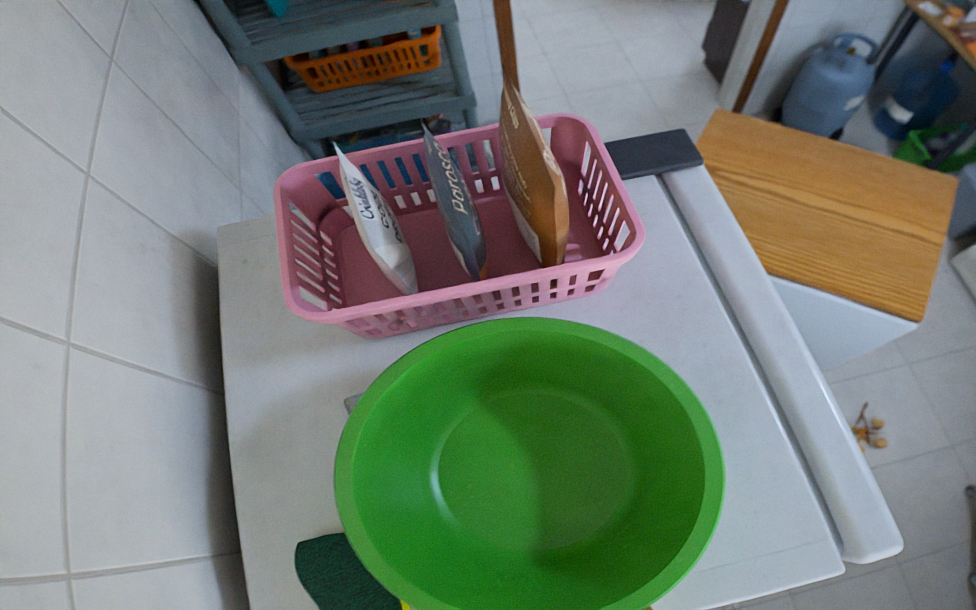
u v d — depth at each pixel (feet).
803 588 5.839
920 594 5.672
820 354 5.932
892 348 7.002
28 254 1.245
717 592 1.442
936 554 5.850
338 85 3.900
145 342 1.627
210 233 2.267
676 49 9.703
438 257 1.960
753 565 1.466
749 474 1.578
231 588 1.612
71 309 1.349
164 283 1.825
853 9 6.896
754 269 1.883
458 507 1.575
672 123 8.914
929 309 7.199
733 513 1.533
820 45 7.531
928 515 6.056
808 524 1.502
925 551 5.879
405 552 1.323
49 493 1.093
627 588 1.211
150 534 1.362
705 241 1.955
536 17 10.347
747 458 1.598
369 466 1.406
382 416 1.451
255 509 1.625
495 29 6.294
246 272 2.004
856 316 4.854
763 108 8.826
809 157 5.372
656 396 1.440
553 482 1.589
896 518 6.080
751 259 1.902
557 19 10.279
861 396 6.760
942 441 6.423
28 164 1.308
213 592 1.519
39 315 1.232
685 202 2.031
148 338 1.648
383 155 1.734
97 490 1.238
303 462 1.682
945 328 7.063
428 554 1.374
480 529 1.544
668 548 1.256
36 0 1.409
